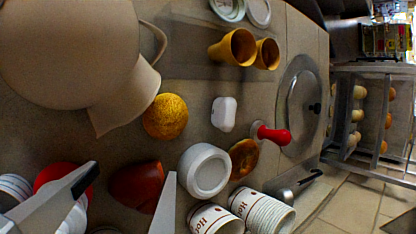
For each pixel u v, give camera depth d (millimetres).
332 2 1240
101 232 228
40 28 79
